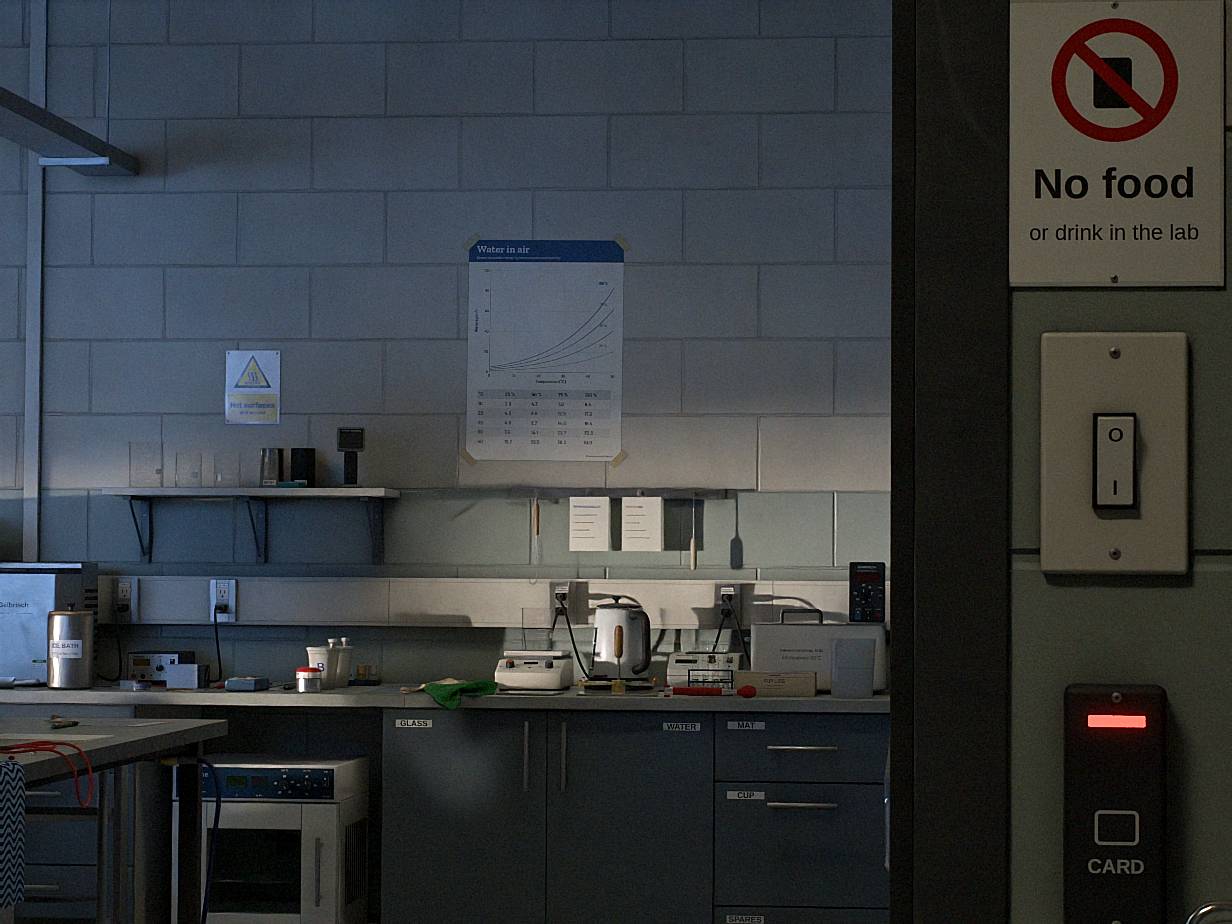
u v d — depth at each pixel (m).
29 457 7.940
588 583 7.744
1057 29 1.401
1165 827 1.367
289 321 7.902
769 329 7.767
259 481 7.894
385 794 7.142
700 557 7.764
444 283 7.862
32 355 7.950
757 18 7.801
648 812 7.074
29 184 7.968
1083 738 1.370
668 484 7.780
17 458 7.966
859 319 7.743
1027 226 1.399
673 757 7.072
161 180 7.953
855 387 7.738
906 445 1.451
